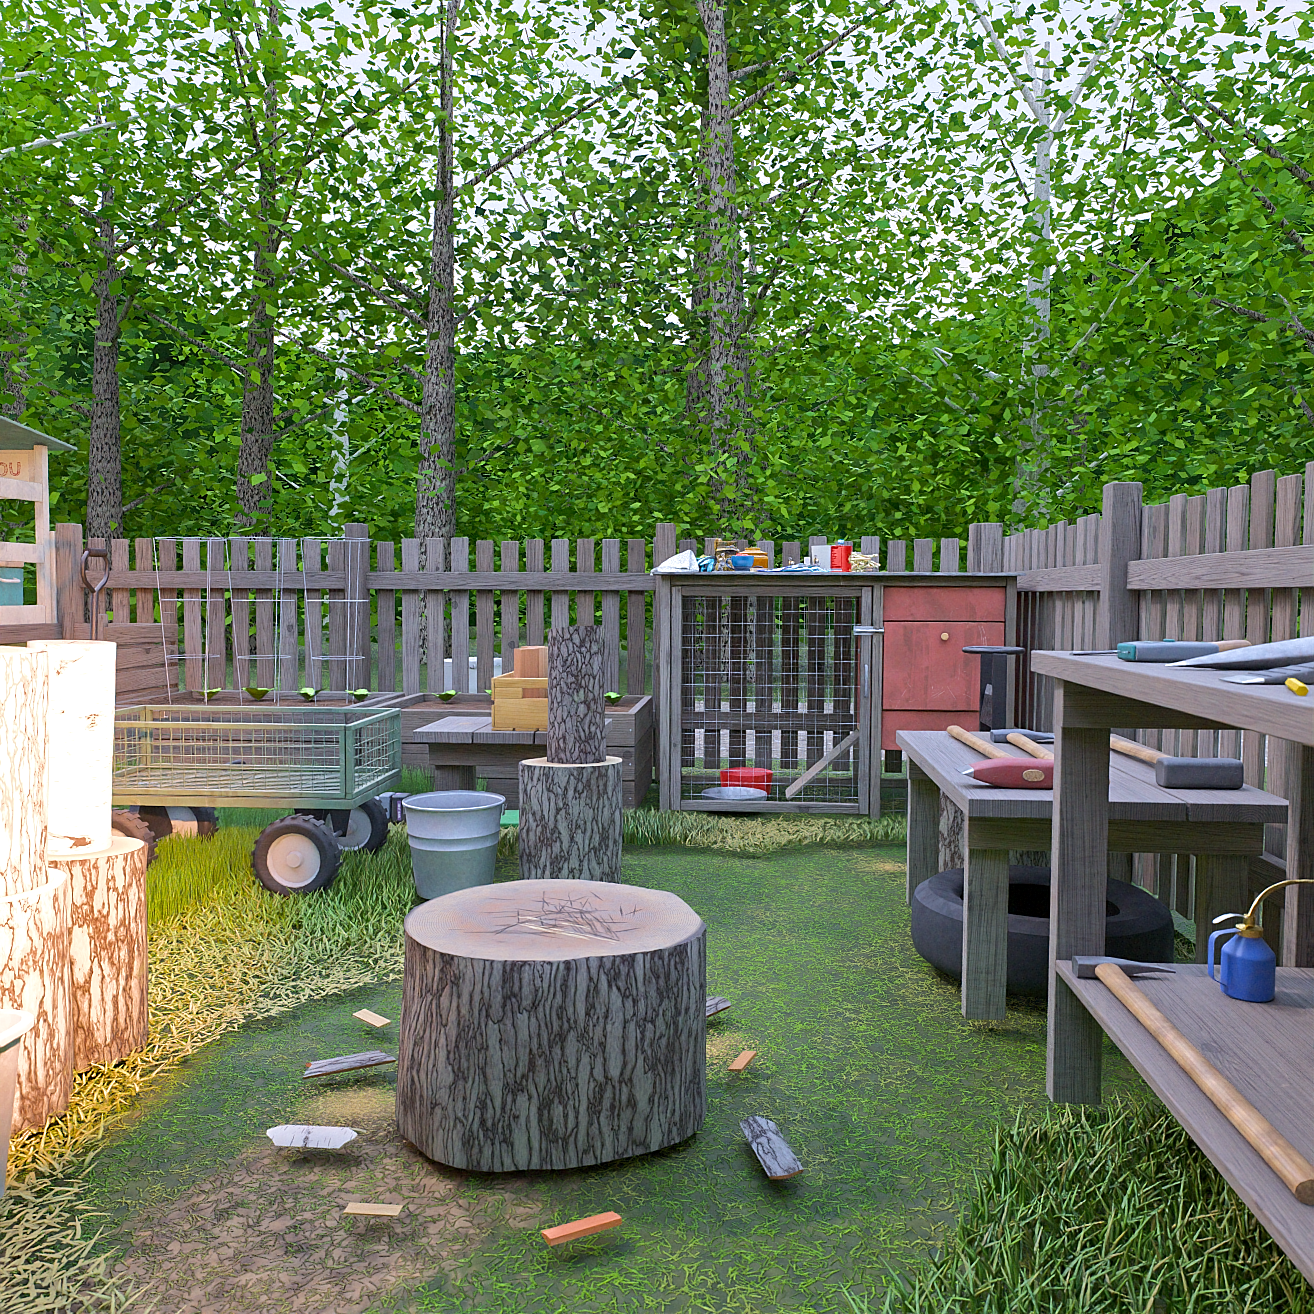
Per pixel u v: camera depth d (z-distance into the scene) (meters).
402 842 3.820
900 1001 2.521
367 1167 1.780
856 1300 1.450
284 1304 1.436
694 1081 1.839
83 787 2.090
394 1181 1.738
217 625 5.532
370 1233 1.596
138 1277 1.491
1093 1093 1.946
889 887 3.508
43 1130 1.830
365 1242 1.574
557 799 3.158
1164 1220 1.557
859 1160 1.810
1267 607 2.477
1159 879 3.091
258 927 2.917
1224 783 2.278
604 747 3.266
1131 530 3.261
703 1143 1.863
